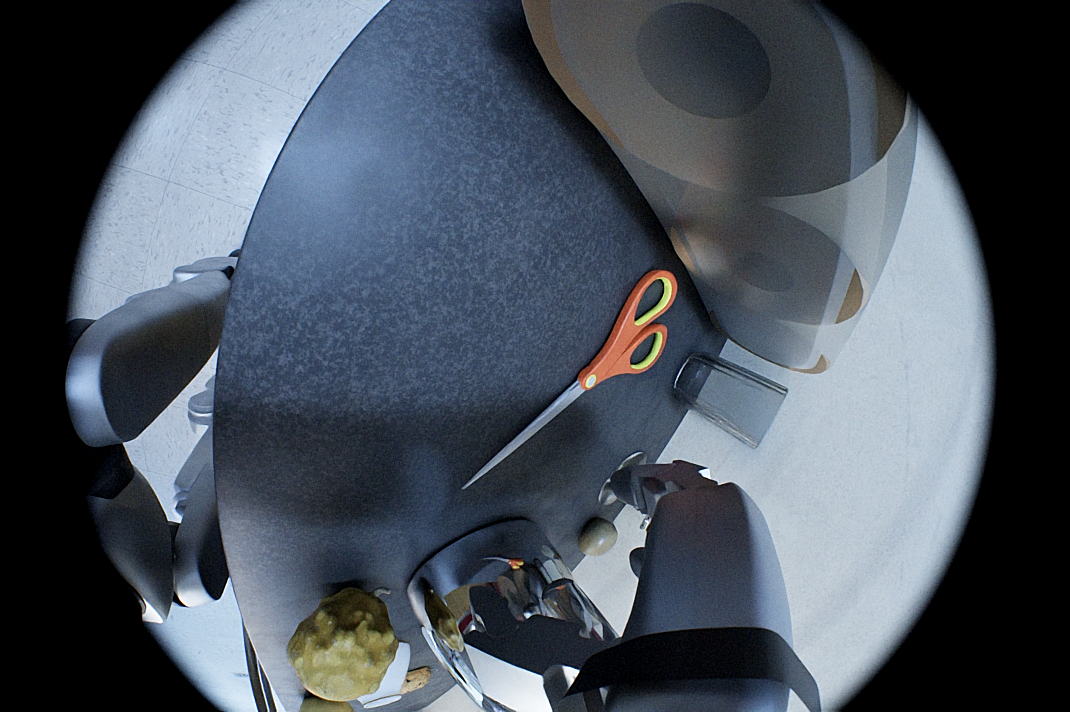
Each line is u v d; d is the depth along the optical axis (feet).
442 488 0.502
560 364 0.537
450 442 0.466
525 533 0.649
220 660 2.425
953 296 0.393
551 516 0.819
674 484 0.357
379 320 0.320
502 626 0.252
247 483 0.283
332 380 0.314
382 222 0.275
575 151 0.361
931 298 0.483
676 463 0.454
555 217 0.394
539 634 0.229
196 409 1.006
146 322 0.358
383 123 0.226
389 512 0.453
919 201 0.480
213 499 0.680
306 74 1.291
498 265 0.379
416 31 0.186
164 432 1.578
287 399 0.287
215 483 0.254
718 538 0.184
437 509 0.519
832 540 0.629
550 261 0.424
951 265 0.388
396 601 0.587
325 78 0.171
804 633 0.551
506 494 0.627
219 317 0.729
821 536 0.665
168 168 0.945
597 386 0.642
